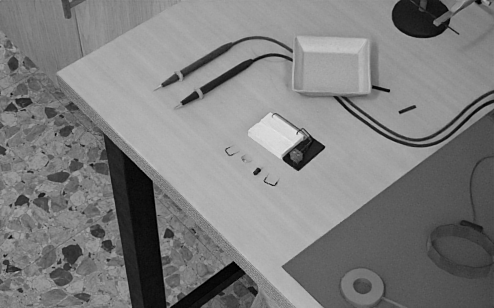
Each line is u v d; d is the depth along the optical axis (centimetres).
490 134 109.4
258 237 101.6
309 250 100.3
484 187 105.0
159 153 108.3
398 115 111.5
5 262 188.3
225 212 103.5
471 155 107.6
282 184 105.7
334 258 99.7
